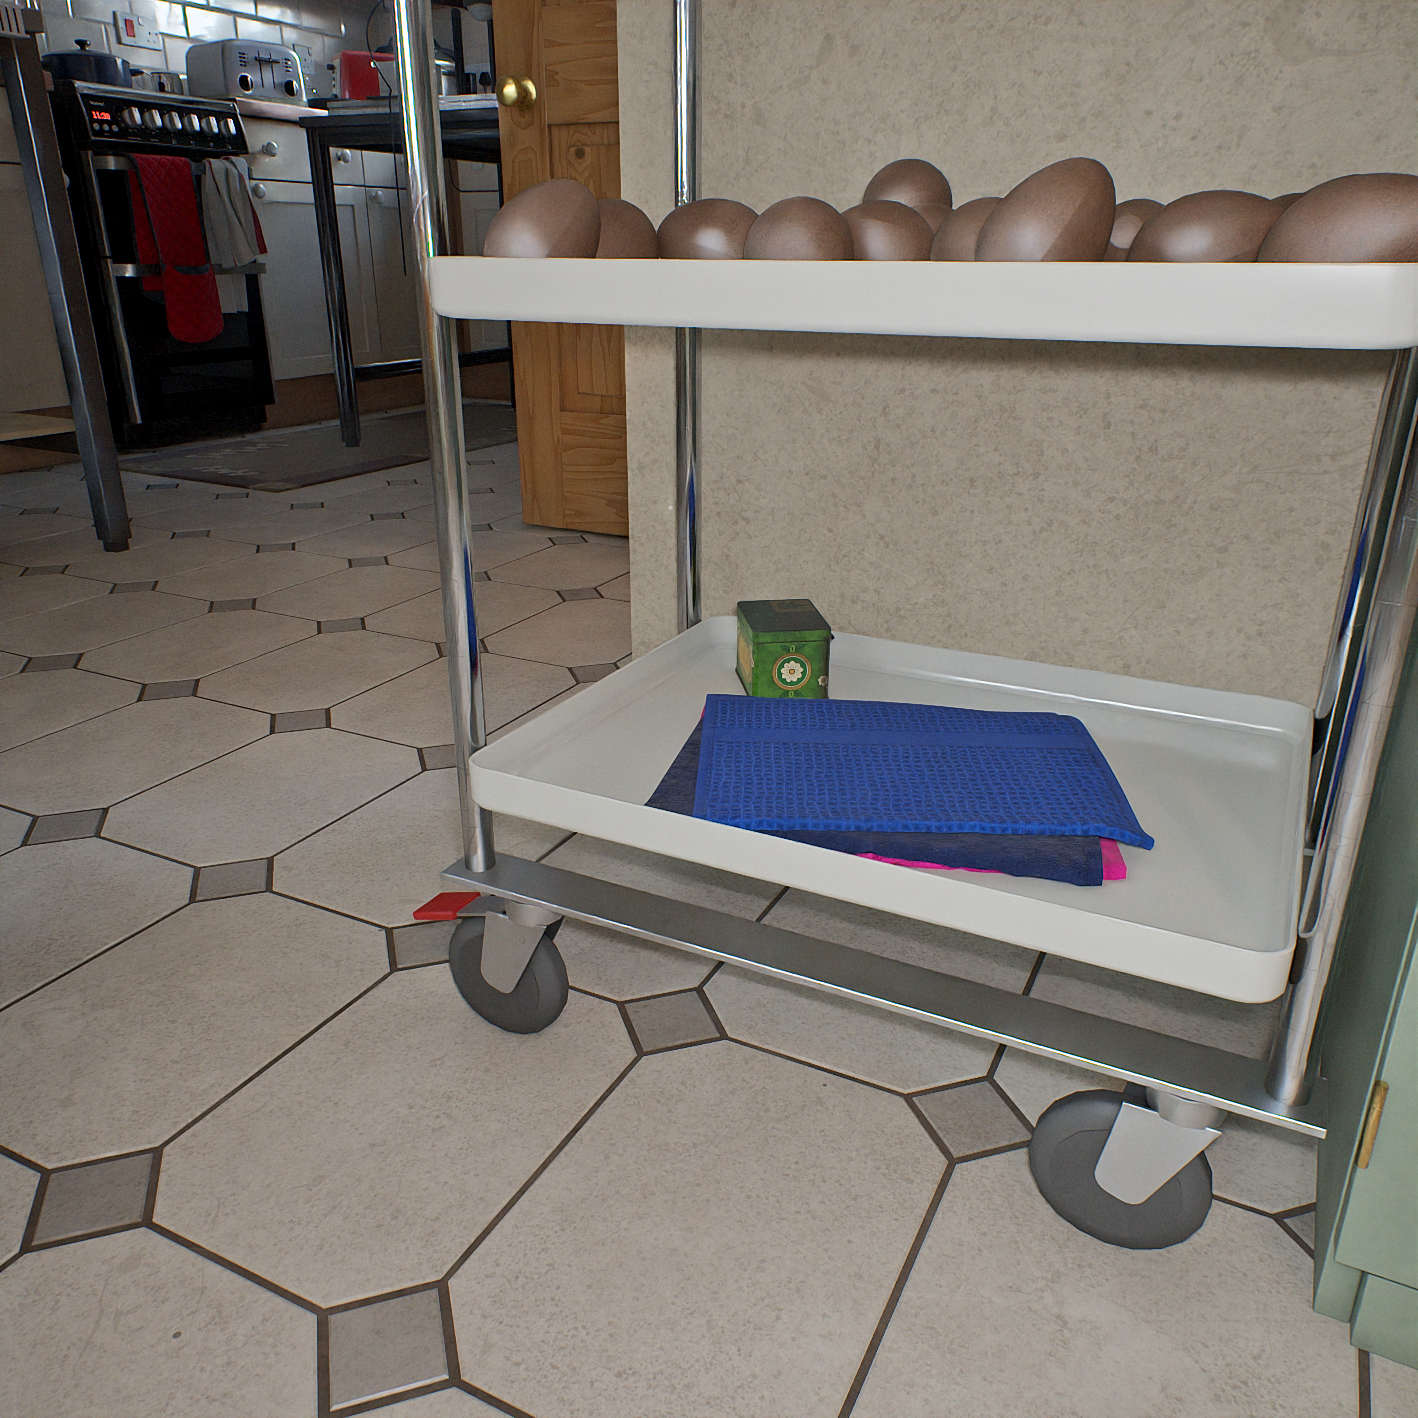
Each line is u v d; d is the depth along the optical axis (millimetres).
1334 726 833
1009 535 975
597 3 1985
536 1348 623
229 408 3407
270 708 1473
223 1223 702
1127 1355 620
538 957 823
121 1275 667
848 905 1037
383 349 3953
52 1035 867
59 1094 808
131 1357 619
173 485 2816
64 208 2010
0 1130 776
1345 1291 633
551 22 2033
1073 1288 659
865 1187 728
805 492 1045
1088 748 812
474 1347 623
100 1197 721
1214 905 659
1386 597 508
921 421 977
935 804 730
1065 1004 904
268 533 2358
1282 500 873
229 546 2256
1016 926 619
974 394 950
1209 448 884
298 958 960
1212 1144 765
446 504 727
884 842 693
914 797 739
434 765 1314
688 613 1050
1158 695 920
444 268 647
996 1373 610
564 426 2292
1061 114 856
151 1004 902
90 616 1832
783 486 1053
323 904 1039
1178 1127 629
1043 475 946
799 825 703
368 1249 683
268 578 2043
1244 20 789
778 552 1077
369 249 3821
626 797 785
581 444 2287
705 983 931
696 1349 622
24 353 2883
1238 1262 677
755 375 1030
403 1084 816
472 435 3525
